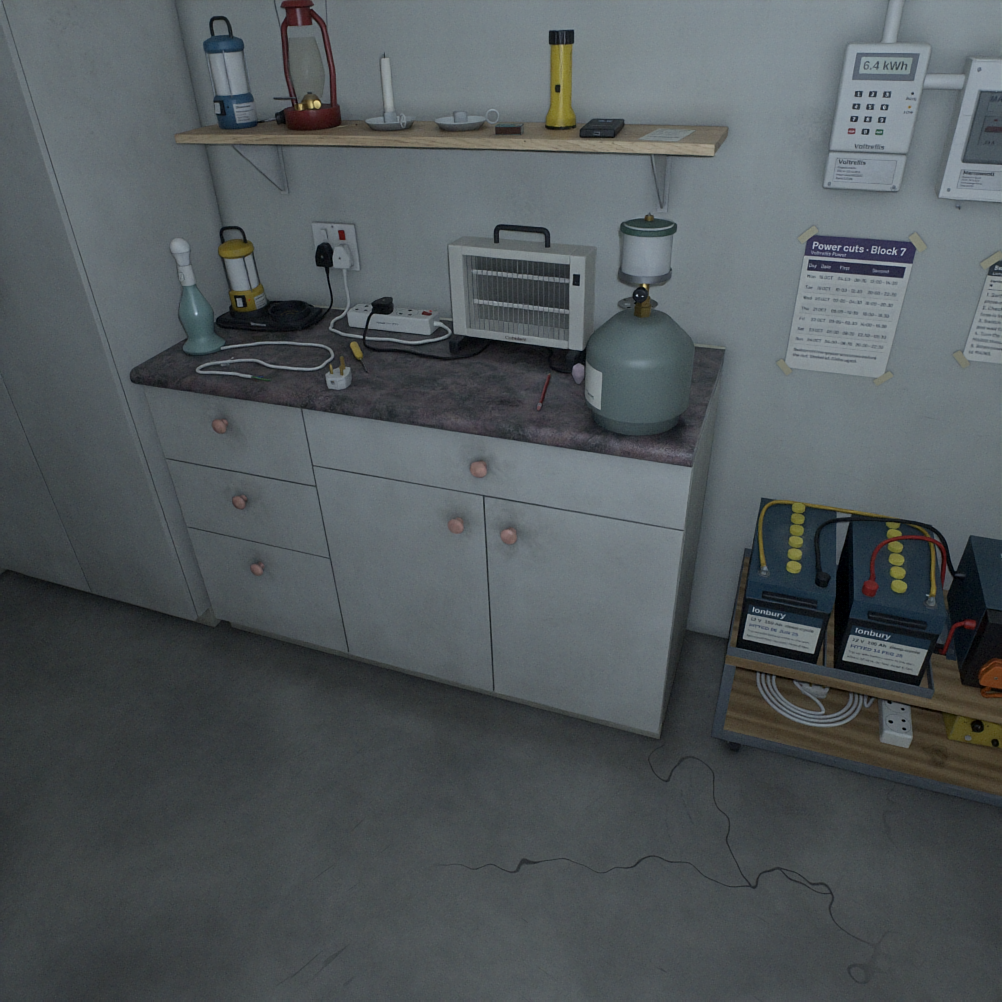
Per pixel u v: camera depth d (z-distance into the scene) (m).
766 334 1.720
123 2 1.645
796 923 1.537
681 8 1.444
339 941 1.541
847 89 1.371
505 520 1.659
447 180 1.788
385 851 1.704
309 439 1.734
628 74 1.537
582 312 1.656
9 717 2.059
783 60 1.432
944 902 1.556
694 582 2.158
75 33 1.551
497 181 1.748
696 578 2.148
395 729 1.990
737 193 1.585
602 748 1.918
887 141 1.392
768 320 1.702
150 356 1.908
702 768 1.857
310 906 1.603
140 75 1.725
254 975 1.489
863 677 1.607
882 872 1.617
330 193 1.910
